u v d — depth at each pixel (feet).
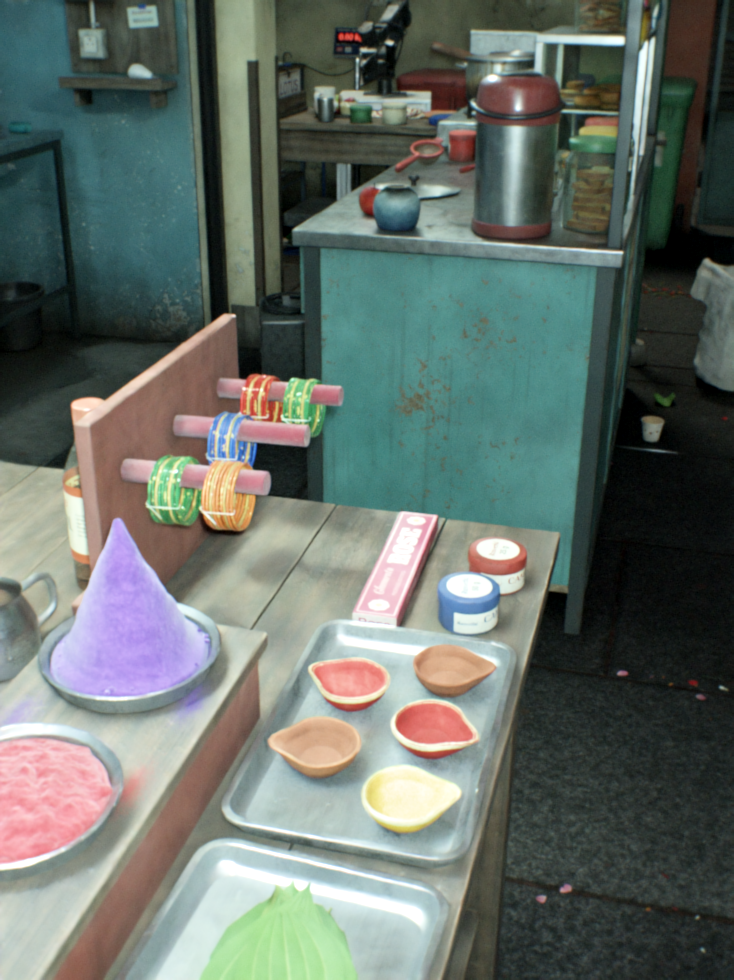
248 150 13.074
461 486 7.911
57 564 4.090
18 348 13.992
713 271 12.286
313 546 4.224
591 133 7.548
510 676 3.332
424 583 3.977
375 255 7.376
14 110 13.653
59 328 14.776
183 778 2.724
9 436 11.516
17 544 4.230
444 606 3.659
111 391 12.726
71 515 3.768
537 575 4.031
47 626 3.707
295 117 14.433
